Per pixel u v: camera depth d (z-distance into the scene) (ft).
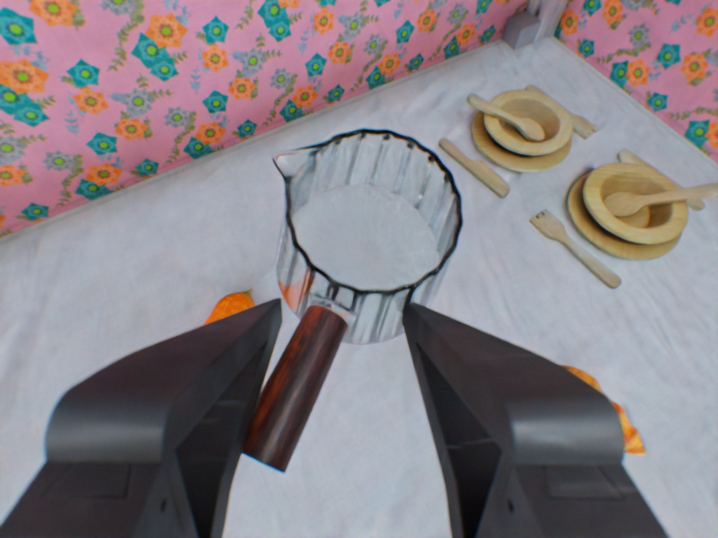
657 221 1.564
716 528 1.160
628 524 0.201
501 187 1.709
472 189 1.733
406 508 1.190
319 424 1.299
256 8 1.447
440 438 0.354
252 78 1.653
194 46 1.441
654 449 1.257
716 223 1.643
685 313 1.464
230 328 0.352
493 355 0.302
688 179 1.749
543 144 1.697
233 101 1.691
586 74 2.070
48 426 0.220
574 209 1.632
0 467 1.249
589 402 0.237
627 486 0.218
